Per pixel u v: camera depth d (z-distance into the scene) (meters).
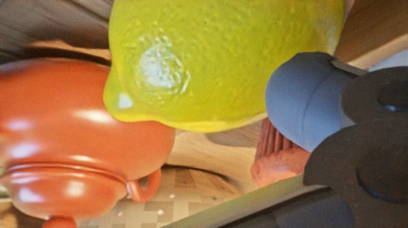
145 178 0.336
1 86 0.164
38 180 0.174
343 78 0.066
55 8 0.161
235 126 0.116
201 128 0.115
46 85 0.162
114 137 0.175
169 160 0.342
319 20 0.096
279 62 0.096
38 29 0.174
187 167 0.360
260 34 0.092
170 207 0.295
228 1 0.090
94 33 0.176
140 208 0.296
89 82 0.167
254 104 0.106
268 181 0.206
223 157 0.333
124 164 0.193
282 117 0.074
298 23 0.093
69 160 0.176
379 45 0.123
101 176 0.181
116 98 0.120
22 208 0.184
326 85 0.067
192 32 0.093
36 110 0.161
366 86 0.063
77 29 0.173
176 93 0.102
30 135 0.168
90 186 0.180
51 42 0.183
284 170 0.195
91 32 0.175
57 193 0.174
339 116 0.063
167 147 0.203
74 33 0.176
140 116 0.122
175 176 0.337
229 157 0.333
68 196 0.176
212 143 0.303
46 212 0.184
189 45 0.094
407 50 0.124
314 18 0.095
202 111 0.106
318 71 0.070
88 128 0.168
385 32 0.124
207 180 0.342
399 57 0.125
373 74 0.065
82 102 0.164
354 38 0.135
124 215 0.294
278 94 0.074
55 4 0.159
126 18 0.102
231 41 0.092
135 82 0.107
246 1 0.090
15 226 0.445
